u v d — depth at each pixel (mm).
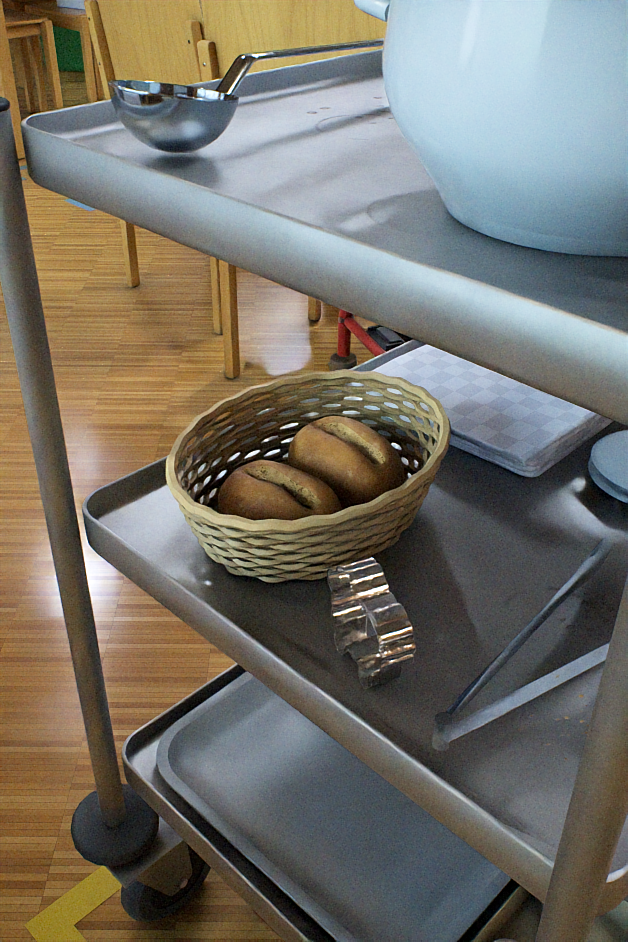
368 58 800
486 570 728
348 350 1763
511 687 627
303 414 846
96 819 964
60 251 2832
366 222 498
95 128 642
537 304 363
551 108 394
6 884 1114
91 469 1851
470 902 800
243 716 987
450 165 451
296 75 751
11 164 591
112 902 1096
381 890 825
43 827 1179
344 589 643
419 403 819
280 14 1615
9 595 1540
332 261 434
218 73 1787
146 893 1018
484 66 402
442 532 768
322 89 767
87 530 760
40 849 1153
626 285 429
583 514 790
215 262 2246
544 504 801
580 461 857
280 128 661
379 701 615
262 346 2307
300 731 972
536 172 418
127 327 2392
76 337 2342
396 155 606
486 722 591
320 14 1580
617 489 805
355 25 1570
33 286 637
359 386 843
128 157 598
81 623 802
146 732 960
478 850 539
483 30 398
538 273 441
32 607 1517
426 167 483
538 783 562
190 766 930
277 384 824
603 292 423
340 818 886
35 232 2968
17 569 1596
